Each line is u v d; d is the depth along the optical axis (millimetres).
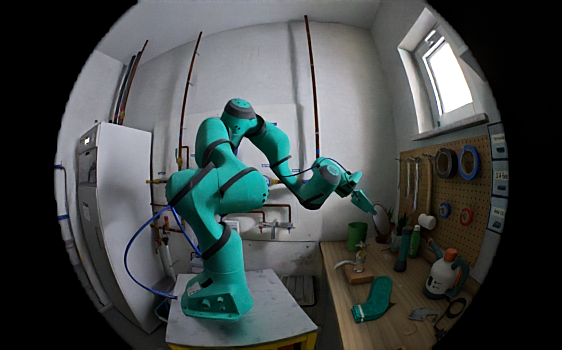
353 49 1031
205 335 276
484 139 258
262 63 1099
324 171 629
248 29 1101
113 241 712
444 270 324
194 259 1095
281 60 1086
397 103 933
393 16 589
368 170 1054
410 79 730
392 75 909
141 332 640
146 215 1105
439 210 508
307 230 1082
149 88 1202
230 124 610
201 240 385
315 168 691
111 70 886
